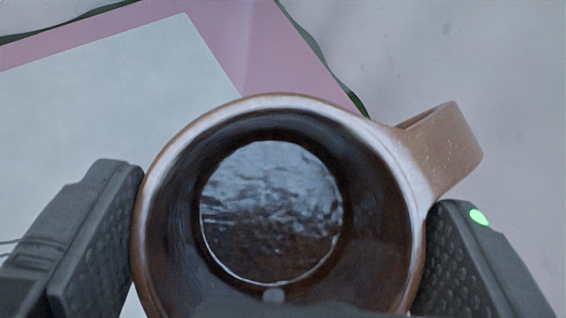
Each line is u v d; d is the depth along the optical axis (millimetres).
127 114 447
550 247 361
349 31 459
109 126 437
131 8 512
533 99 313
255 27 535
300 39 540
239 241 188
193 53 498
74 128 429
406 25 393
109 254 92
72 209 86
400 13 392
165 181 110
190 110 463
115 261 98
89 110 441
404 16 390
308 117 114
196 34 512
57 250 76
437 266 107
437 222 110
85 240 80
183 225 166
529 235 376
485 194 398
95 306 88
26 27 464
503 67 323
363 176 145
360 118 109
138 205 106
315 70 522
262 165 190
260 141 191
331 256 190
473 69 344
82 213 85
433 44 368
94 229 83
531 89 312
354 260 161
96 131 432
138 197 106
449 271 102
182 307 117
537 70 302
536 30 287
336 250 190
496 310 81
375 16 416
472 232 100
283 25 545
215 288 163
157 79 473
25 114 426
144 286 104
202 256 180
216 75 491
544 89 302
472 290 91
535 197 349
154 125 447
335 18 480
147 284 105
